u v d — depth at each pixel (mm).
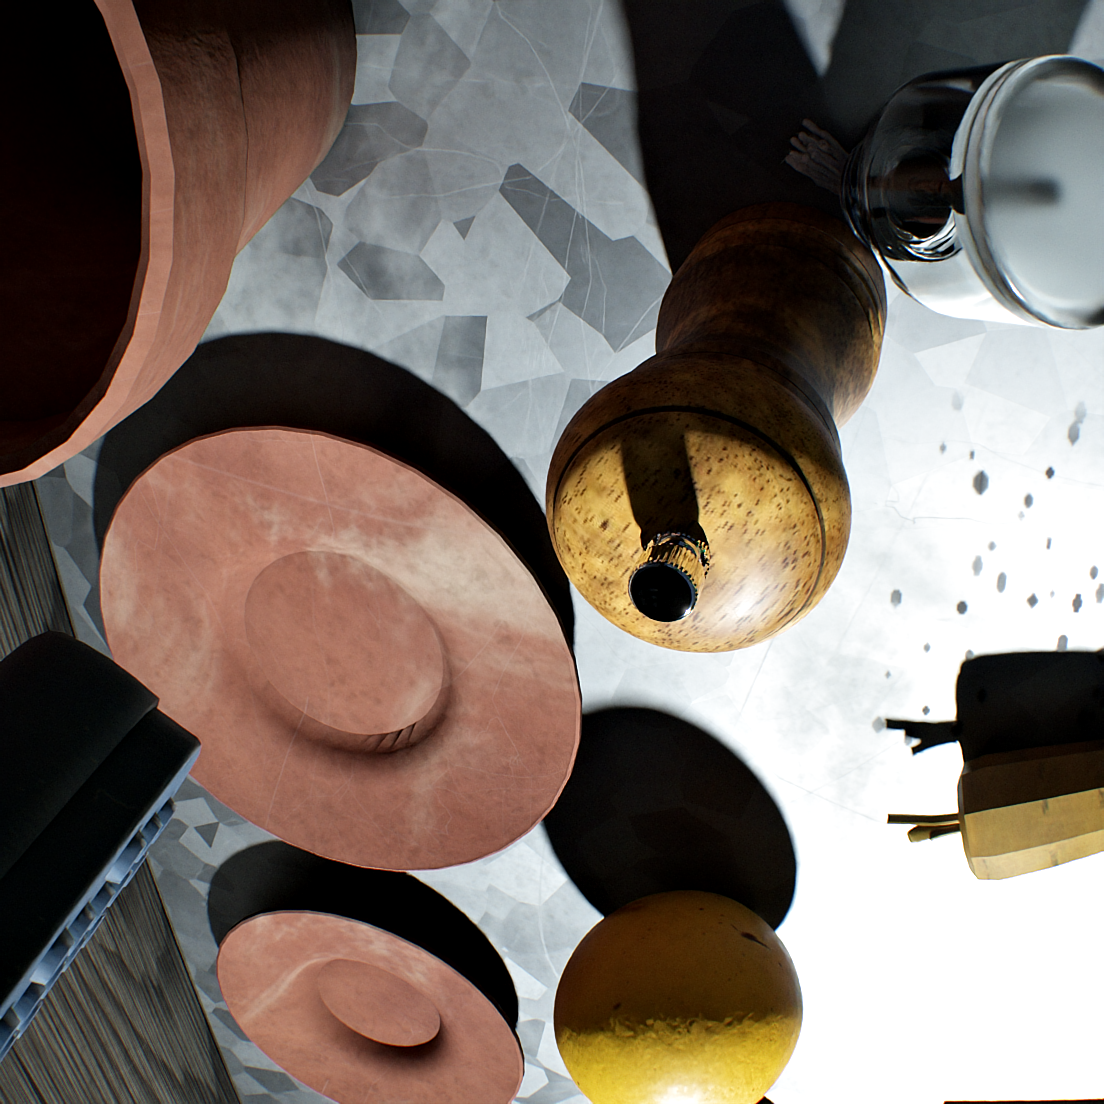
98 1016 433
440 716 369
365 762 384
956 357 283
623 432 188
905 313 282
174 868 459
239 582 368
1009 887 350
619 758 368
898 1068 401
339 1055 466
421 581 341
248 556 359
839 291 247
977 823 306
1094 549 294
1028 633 310
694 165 280
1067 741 321
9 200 286
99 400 210
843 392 241
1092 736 318
